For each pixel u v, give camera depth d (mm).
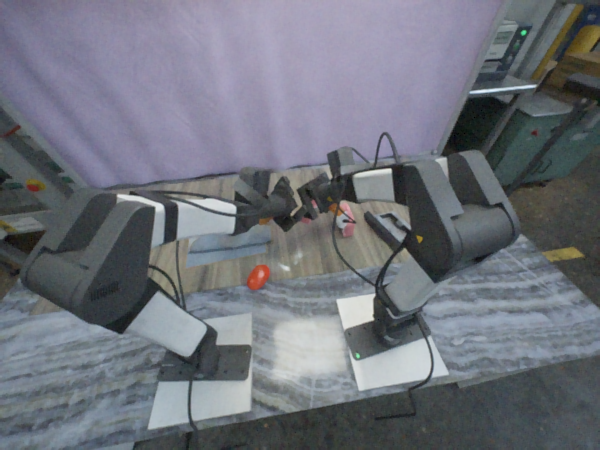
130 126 826
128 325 263
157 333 322
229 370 496
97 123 802
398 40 752
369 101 873
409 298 369
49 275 213
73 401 485
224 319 580
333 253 717
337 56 760
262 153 988
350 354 519
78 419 465
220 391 480
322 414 1063
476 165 259
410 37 751
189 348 387
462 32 764
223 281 662
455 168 276
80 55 666
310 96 838
